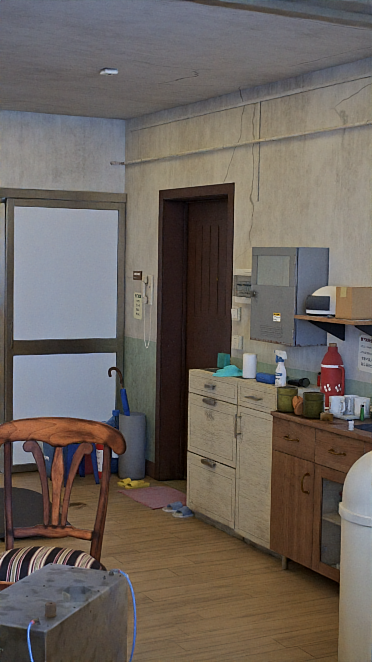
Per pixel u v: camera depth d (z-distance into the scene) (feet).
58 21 15.089
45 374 25.553
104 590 8.440
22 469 25.407
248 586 17.064
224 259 23.109
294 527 17.378
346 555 12.132
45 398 25.599
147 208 25.144
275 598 16.491
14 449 25.318
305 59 17.675
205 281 23.910
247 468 19.138
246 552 19.009
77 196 25.533
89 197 25.683
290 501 17.472
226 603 16.214
